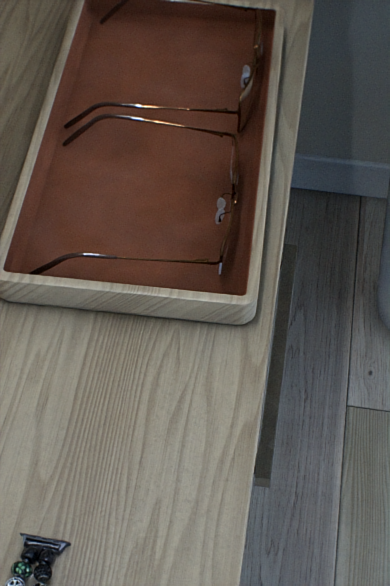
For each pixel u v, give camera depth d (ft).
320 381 5.335
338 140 5.917
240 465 2.151
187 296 2.314
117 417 2.223
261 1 3.173
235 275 2.451
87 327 2.375
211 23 3.056
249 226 2.546
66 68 2.859
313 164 6.041
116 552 2.027
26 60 2.982
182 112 2.816
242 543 2.042
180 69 2.931
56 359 2.317
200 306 2.328
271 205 2.625
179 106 2.831
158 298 2.325
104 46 2.994
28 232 2.529
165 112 2.815
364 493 4.930
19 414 2.225
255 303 2.333
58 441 2.184
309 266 5.828
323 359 5.423
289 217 6.066
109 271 2.455
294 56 3.005
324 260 5.857
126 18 3.073
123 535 2.049
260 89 2.880
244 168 2.681
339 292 5.710
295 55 3.008
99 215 2.570
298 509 4.873
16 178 2.678
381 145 5.895
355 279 5.776
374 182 6.074
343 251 5.902
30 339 2.352
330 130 5.869
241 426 2.211
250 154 2.714
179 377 2.290
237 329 2.375
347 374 5.364
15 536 2.046
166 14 3.057
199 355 2.328
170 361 2.317
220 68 2.936
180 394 2.261
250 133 2.765
